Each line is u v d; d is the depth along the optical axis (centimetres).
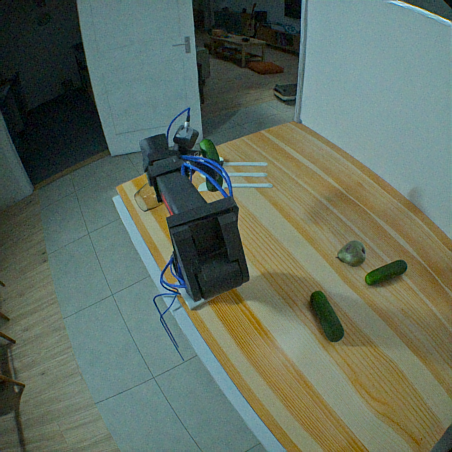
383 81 81.2
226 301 73.1
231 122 303.2
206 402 126.5
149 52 199.2
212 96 355.4
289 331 66.6
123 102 230.7
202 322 69.4
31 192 241.9
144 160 61.2
